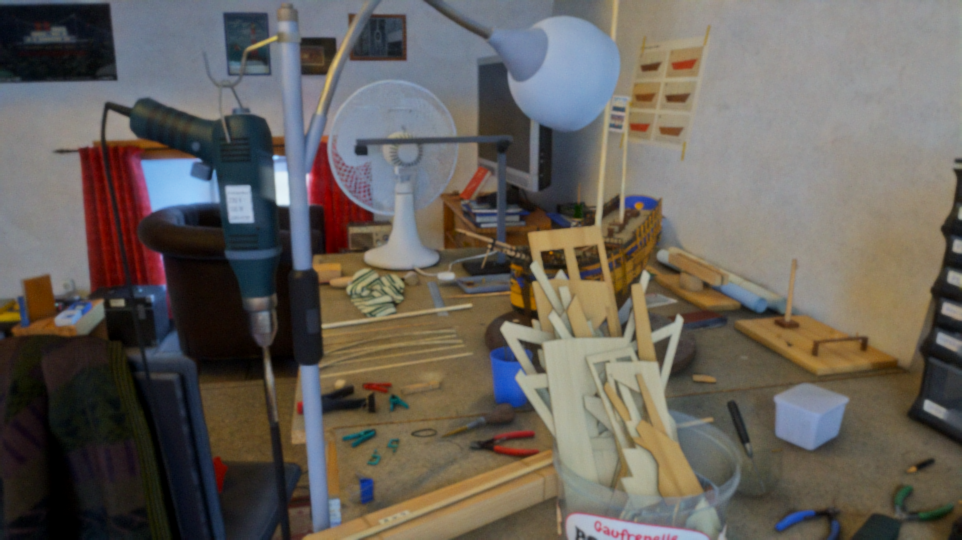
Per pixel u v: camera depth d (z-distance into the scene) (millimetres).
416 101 2170
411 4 3889
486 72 3652
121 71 3668
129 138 3763
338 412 1192
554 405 792
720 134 2183
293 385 3158
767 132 1943
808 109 1778
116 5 3579
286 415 2861
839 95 1668
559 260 1270
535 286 838
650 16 2756
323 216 3785
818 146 1730
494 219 3045
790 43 1872
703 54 2324
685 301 1833
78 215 3809
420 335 1573
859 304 1549
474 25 801
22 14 3493
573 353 812
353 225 3878
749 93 2045
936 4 1398
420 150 2101
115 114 3717
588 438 806
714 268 1816
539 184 3092
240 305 3149
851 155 1613
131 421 1065
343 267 2183
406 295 1883
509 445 1083
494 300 1840
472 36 4005
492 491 894
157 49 3677
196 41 3708
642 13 2832
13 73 3555
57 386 1034
